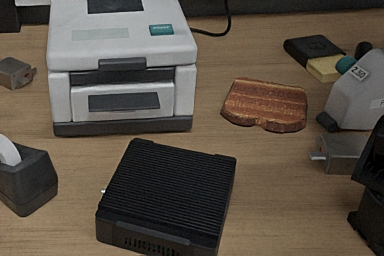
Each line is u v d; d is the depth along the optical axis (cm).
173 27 68.0
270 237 55.7
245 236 55.9
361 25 94.4
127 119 69.5
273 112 71.9
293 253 53.9
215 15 103.1
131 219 53.6
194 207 53.9
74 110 68.2
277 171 64.0
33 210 59.9
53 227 58.2
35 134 72.6
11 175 57.0
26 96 80.8
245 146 68.2
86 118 68.9
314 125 71.2
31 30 100.1
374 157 51.6
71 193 62.5
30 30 100.2
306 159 65.6
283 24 96.5
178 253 53.0
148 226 52.7
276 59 86.2
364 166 53.1
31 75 84.3
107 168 65.9
